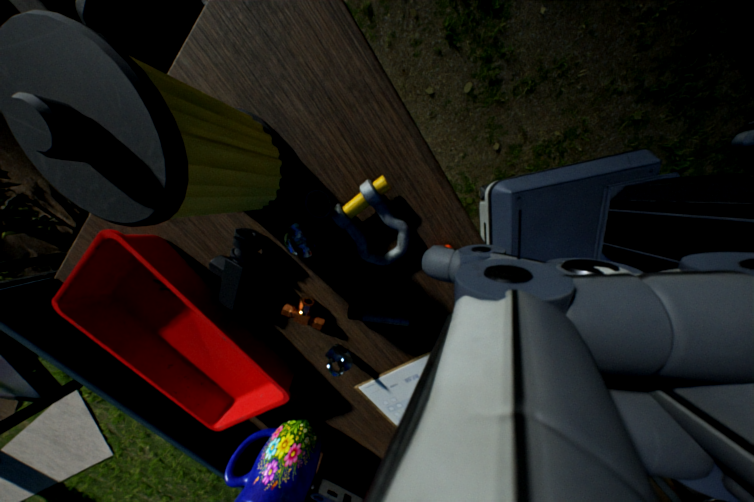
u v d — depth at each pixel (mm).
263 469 281
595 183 677
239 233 217
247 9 167
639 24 701
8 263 1086
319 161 204
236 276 236
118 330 304
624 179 663
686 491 1060
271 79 183
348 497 356
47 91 99
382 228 222
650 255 583
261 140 177
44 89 98
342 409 350
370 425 357
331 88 180
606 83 762
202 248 260
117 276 286
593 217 715
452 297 244
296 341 302
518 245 780
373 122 186
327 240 235
